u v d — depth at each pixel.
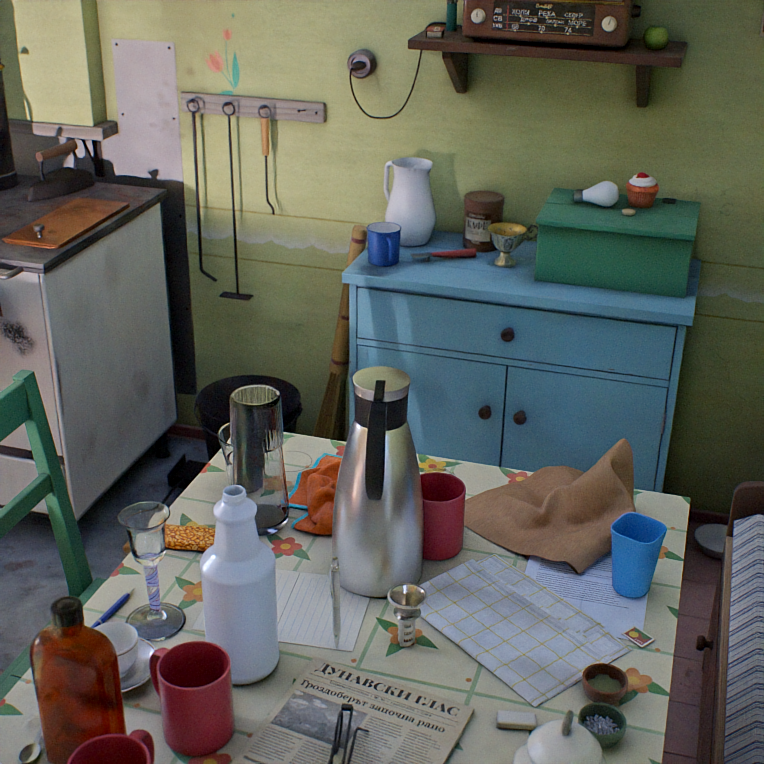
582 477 1.624
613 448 1.645
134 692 1.327
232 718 1.256
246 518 1.256
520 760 1.147
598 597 1.502
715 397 2.871
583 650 1.402
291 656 1.389
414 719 1.282
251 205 3.026
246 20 2.807
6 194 2.923
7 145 2.936
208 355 3.276
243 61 2.856
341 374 2.911
